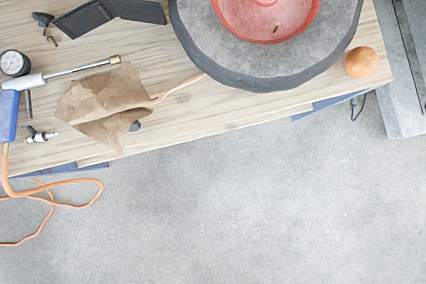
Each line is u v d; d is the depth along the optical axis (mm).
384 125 1431
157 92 674
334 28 597
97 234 1410
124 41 678
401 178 1423
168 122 672
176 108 673
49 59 676
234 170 1422
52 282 1402
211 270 1406
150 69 676
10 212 1412
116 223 1412
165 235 1411
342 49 618
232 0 635
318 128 1430
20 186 1417
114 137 640
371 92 1437
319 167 1424
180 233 1411
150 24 680
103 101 649
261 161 1424
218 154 1424
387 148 1428
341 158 1425
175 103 674
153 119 672
